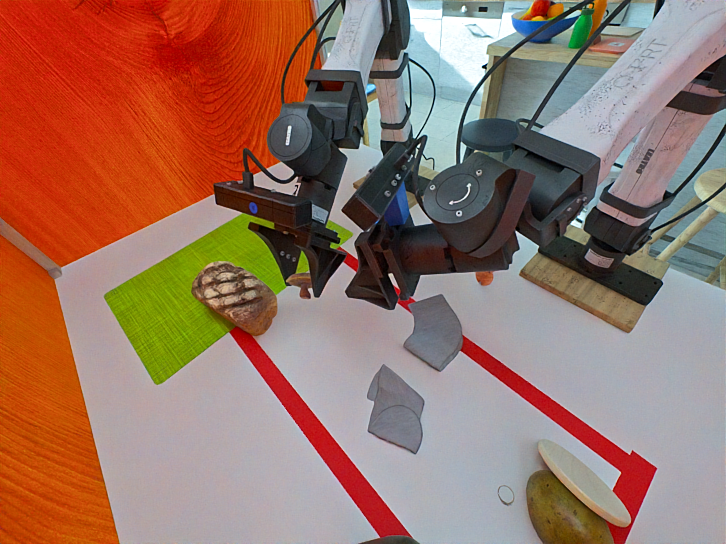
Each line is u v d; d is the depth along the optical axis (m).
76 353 0.598
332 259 0.438
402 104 0.676
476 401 0.469
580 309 0.559
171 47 0.721
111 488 0.436
